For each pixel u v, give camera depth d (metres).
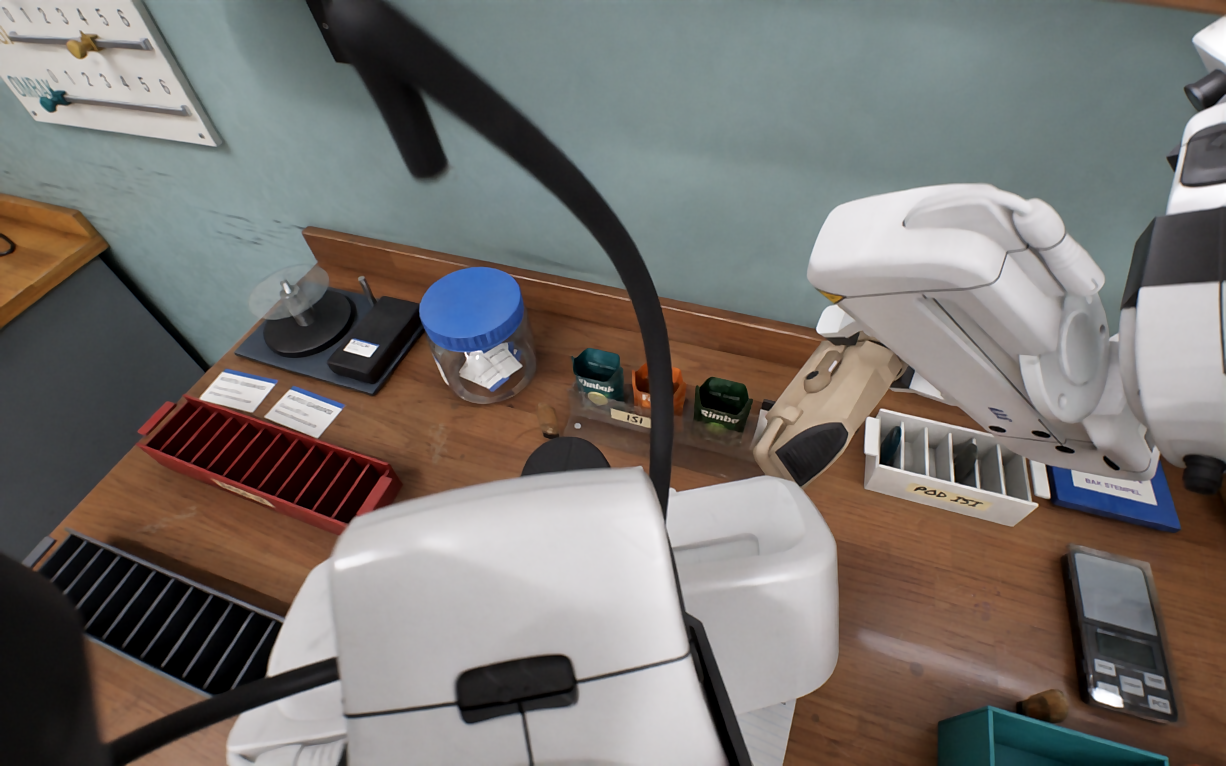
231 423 0.539
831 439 0.271
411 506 0.107
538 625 0.097
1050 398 0.211
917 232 0.195
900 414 0.501
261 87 0.570
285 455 0.508
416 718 0.096
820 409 0.277
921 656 0.407
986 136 0.381
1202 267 0.158
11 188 0.934
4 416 0.877
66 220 0.916
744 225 0.503
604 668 0.098
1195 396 0.158
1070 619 0.414
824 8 0.358
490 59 0.464
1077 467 0.274
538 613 0.097
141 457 0.551
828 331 0.298
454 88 0.059
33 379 0.908
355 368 0.580
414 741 0.096
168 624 0.412
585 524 0.099
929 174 0.414
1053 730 0.313
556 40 0.434
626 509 0.101
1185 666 0.389
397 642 0.096
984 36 0.339
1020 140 0.375
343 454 0.508
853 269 0.214
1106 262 0.415
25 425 0.909
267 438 0.535
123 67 0.597
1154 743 0.360
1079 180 0.380
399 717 0.096
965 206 0.175
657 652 0.099
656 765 0.098
